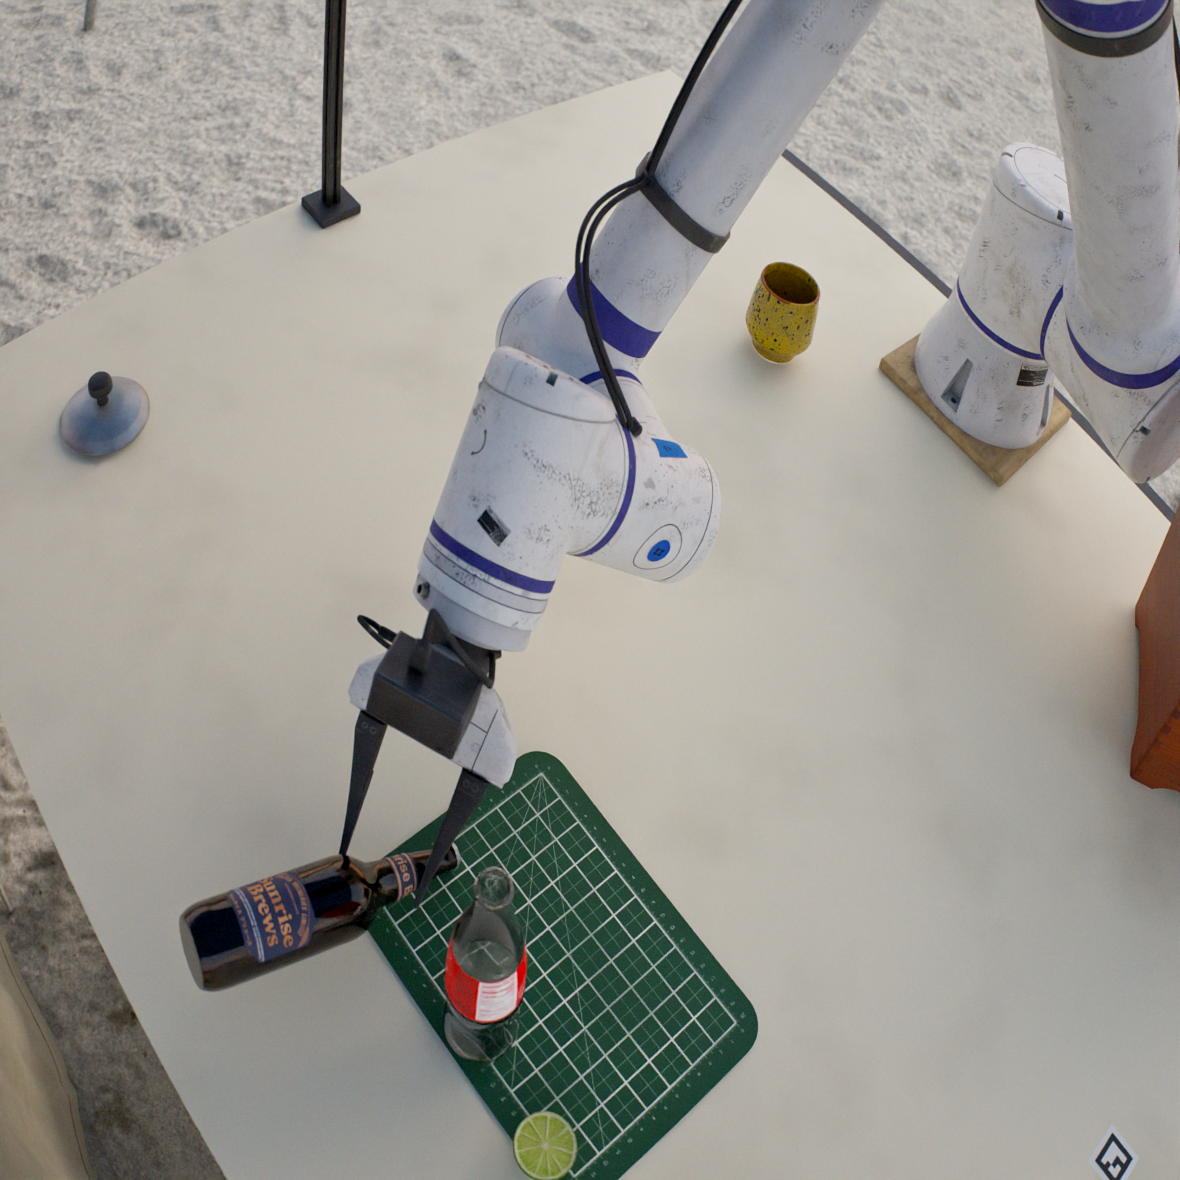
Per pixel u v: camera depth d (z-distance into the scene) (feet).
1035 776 3.435
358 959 2.768
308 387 3.892
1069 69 2.391
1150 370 3.201
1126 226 2.753
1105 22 2.163
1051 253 3.675
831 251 4.923
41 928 5.407
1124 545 4.164
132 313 3.987
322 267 4.285
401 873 2.790
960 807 3.324
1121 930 3.138
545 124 5.148
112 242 8.709
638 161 5.078
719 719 3.375
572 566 3.619
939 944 3.042
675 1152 2.604
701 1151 2.614
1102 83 2.337
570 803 3.124
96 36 10.805
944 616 3.764
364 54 11.022
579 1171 2.535
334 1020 2.662
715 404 4.174
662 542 2.825
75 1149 4.631
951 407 4.276
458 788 2.742
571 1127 2.598
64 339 3.858
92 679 3.080
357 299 4.202
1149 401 3.334
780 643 3.578
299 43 11.030
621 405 2.685
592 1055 2.716
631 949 2.901
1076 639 3.815
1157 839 3.359
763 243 4.855
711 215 2.770
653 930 2.942
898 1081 2.784
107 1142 4.839
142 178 9.285
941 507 4.075
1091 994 2.996
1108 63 2.270
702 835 3.141
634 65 11.687
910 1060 2.823
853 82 12.499
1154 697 3.443
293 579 3.411
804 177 5.269
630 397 2.913
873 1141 2.677
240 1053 2.561
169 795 2.925
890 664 3.603
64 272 8.416
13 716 2.954
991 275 3.945
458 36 11.513
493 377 2.523
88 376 3.766
